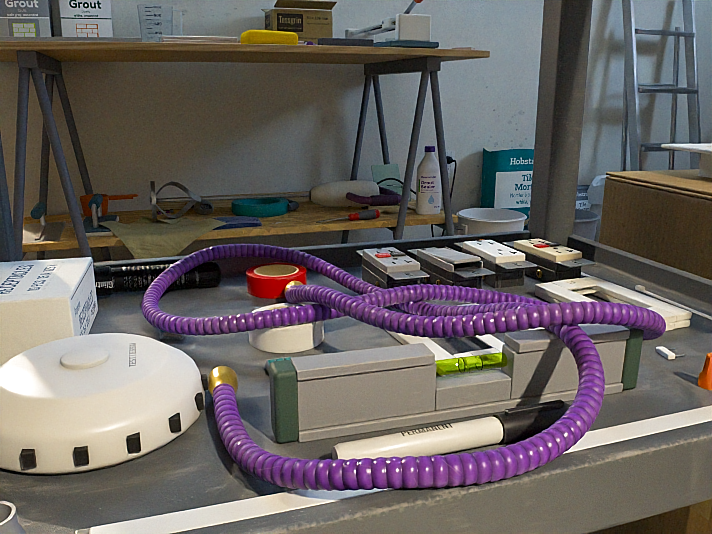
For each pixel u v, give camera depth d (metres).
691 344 0.471
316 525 0.241
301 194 2.061
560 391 0.383
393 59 1.982
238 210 2.004
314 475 0.266
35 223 1.898
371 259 0.601
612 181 0.752
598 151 2.785
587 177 2.800
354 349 0.462
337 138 2.390
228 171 2.291
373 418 0.349
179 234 1.759
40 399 0.311
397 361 0.342
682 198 0.649
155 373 0.342
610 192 0.757
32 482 0.300
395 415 0.352
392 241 0.698
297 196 2.058
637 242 0.719
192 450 0.330
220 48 1.583
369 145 2.438
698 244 0.633
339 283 0.588
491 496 0.265
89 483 0.300
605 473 0.284
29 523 0.270
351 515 0.245
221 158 2.272
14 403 0.311
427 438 0.319
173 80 2.153
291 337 0.452
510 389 0.371
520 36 2.525
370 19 2.316
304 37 2.032
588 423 0.293
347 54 1.732
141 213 2.060
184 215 2.027
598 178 2.562
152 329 0.498
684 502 0.308
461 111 2.525
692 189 0.638
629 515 0.297
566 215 0.722
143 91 2.131
